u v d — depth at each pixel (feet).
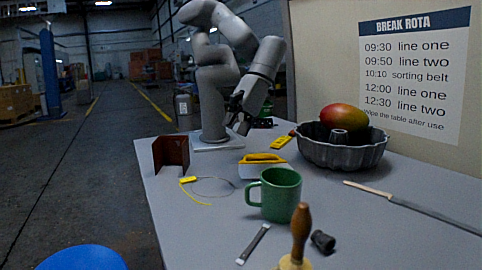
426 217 0.948
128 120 13.483
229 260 0.999
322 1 2.634
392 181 1.324
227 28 2.062
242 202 1.488
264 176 1.402
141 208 4.769
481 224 0.893
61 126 13.265
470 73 1.274
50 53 15.557
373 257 0.806
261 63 1.815
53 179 6.405
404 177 1.326
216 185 1.762
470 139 1.303
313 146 1.729
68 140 10.330
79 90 21.584
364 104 2.232
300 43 3.135
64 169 7.105
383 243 0.862
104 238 3.847
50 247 3.583
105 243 3.710
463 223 0.886
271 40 1.847
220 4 2.568
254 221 1.272
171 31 47.673
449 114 1.400
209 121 2.635
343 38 2.422
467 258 0.761
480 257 0.767
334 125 1.925
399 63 1.794
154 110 15.820
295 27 3.187
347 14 2.314
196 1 2.561
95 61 70.265
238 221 1.296
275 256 0.969
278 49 1.809
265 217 1.291
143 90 29.754
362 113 1.809
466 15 1.260
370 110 2.160
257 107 1.834
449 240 0.825
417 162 1.462
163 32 56.838
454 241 0.820
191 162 2.252
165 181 1.916
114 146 9.071
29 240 3.742
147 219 4.364
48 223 4.308
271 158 2.064
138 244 3.654
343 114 1.872
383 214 1.047
